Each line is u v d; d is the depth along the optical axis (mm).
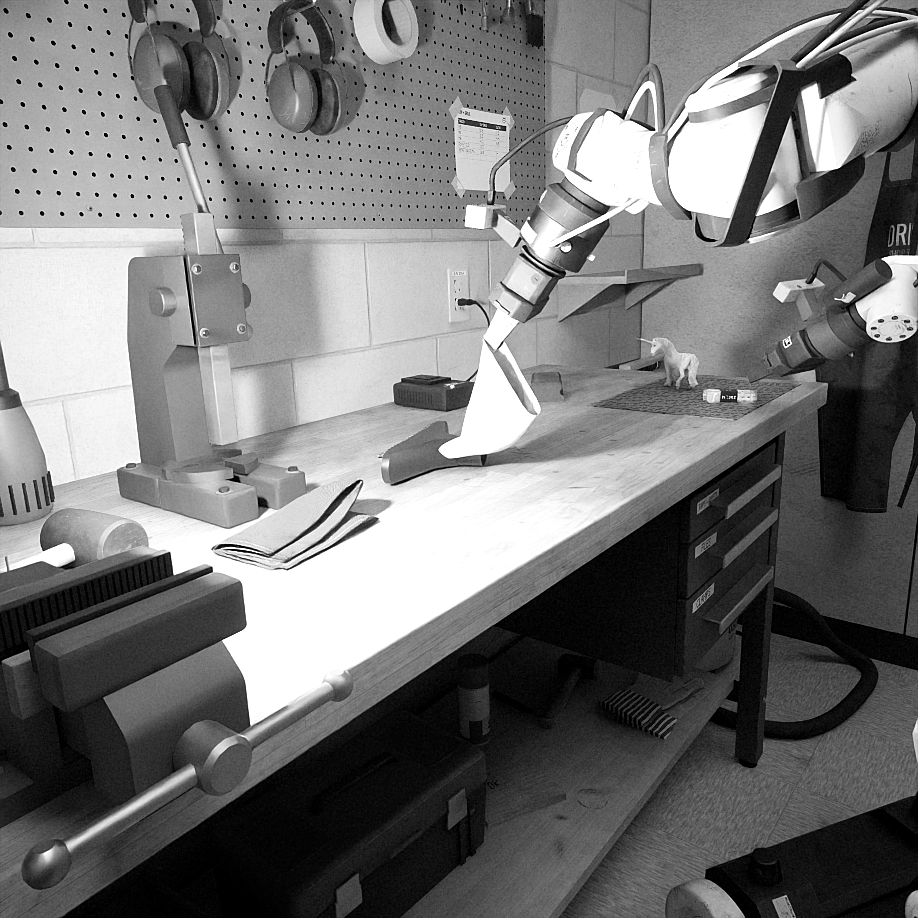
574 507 913
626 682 1801
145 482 967
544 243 920
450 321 1723
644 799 1440
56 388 1072
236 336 915
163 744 389
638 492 960
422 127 1538
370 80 1415
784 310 2216
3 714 446
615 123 816
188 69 1049
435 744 1302
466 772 1254
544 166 1895
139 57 1036
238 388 1307
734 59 647
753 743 1809
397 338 1600
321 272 1417
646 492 968
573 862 1284
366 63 1402
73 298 1074
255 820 1144
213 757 378
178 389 968
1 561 812
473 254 1763
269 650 607
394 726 1355
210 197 1189
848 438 2153
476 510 915
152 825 460
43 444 1068
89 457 1121
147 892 1066
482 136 1687
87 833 340
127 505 982
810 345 1269
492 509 916
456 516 897
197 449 997
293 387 1400
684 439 1210
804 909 1215
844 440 2171
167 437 976
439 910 1201
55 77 996
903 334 1147
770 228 670
